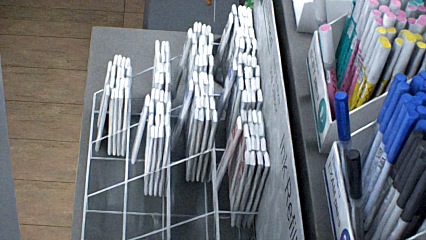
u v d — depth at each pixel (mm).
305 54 873
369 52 716
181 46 1364
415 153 587
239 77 981
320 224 716
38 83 2647
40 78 2664
